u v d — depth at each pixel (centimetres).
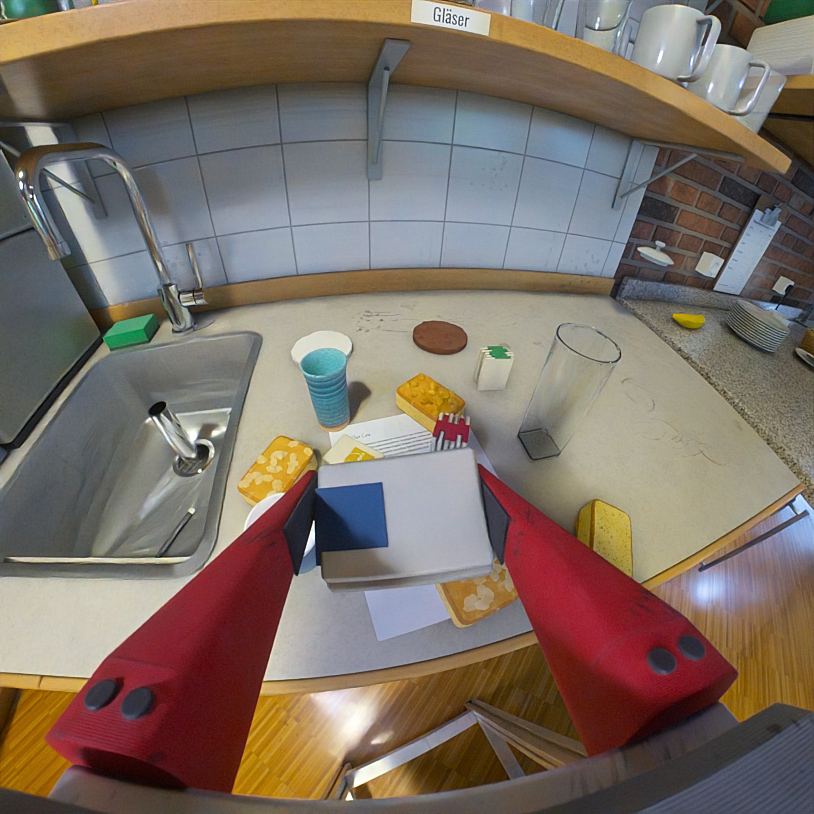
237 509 28.2
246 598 5.1
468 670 82.2
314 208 49.6
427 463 10.8
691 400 46.1
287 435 35.6
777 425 43.2
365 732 67.0
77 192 31.4
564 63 20.1
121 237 41.7
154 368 48.9
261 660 5.0
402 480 10.5
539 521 7.7
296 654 19.8
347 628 21.8
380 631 21.8
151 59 16.6
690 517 29.8
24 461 26.8
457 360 48.2
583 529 26.6
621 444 37.8
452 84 35.2
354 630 21.7
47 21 9.6
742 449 38.2
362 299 61.0
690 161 51.7
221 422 57.6
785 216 63.6
